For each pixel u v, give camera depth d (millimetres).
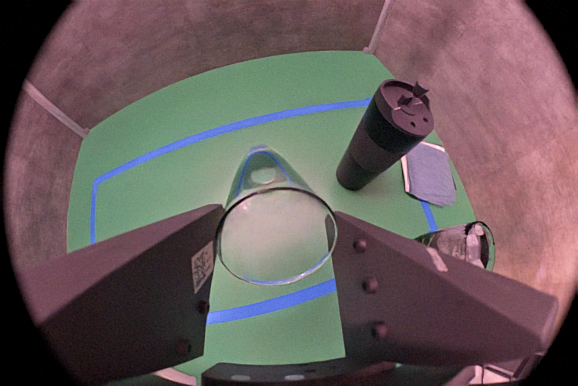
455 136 316
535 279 131
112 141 316
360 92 392
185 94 367
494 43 130
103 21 124
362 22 364
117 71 252
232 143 323
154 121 337
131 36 201
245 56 402
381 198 304
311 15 328
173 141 320
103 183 279
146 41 235
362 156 202
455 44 211
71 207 248
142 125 333
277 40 382
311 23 352
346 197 301
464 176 319
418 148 328
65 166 245
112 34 165
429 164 322
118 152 307
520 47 85
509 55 115
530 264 150
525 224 170
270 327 227
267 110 353
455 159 335
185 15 229
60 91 161
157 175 294
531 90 104
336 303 244
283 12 306
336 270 79
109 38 168
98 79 230
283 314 235
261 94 369
